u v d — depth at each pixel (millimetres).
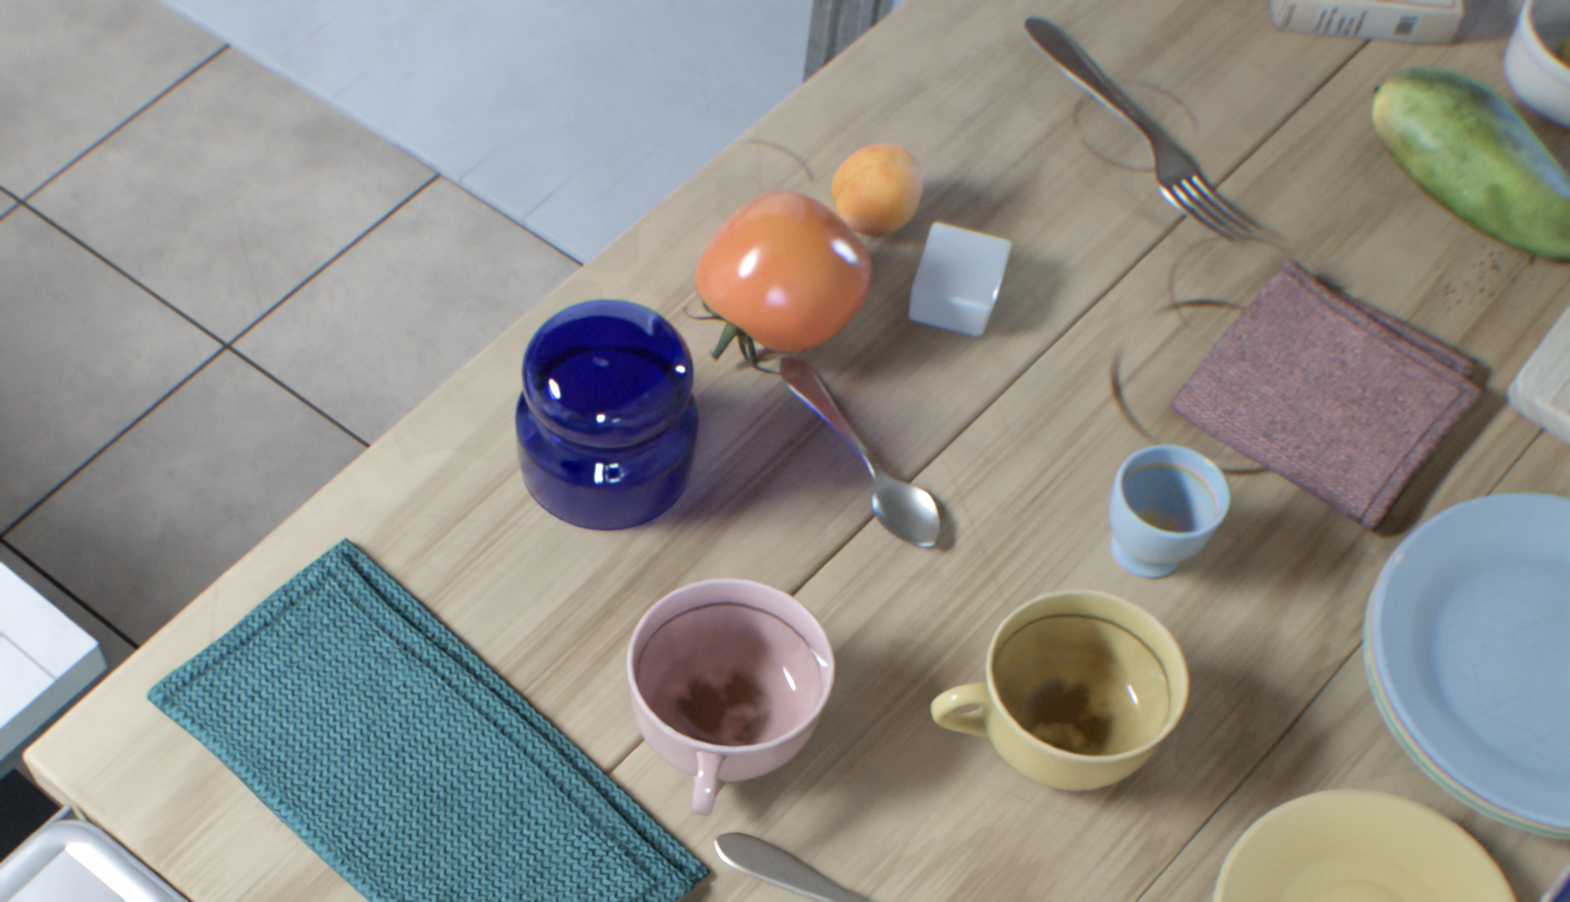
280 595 1058
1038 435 1105
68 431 2132
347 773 1028
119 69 2306
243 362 2161
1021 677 1042
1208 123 1184
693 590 1004
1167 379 1119
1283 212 1161
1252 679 1055
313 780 1025
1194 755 1040
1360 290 1143
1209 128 1182
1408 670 1025
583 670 1054
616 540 1081
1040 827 1026
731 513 1087
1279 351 1113
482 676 1048
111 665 2037
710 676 1044
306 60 2017
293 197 2238
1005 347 1125
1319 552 1082
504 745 1031
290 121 2276
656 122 1989
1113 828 1026
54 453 2122
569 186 1960
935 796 1032
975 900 1013
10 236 2221
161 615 2056
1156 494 1062
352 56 2019
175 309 2187
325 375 2155
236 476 2112
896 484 1087
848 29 1389
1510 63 1191
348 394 2147
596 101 1998
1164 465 1048
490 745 1031
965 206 1159
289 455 2121
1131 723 1034
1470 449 1106
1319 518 1089
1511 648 1041
